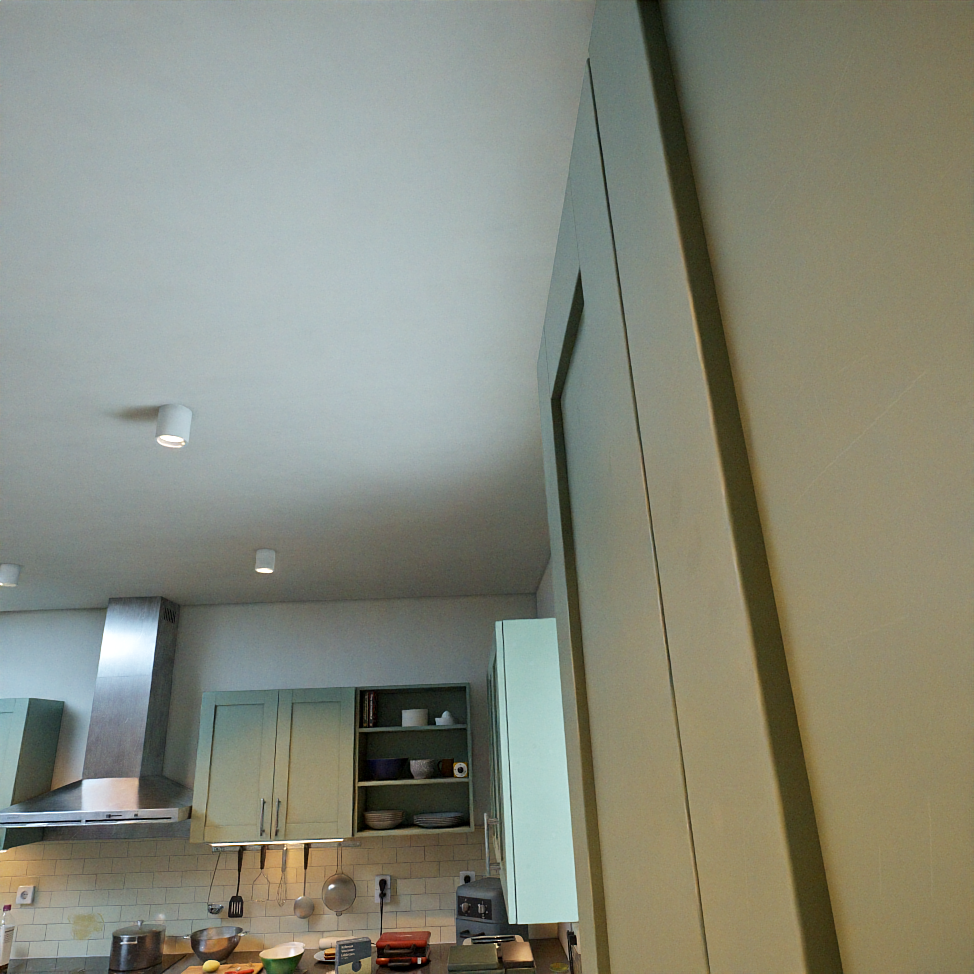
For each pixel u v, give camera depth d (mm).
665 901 242
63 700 3853
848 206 128
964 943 103
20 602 3823
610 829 380
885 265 118
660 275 224
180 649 3959
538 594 3950
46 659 3932
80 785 3410
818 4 136
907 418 113
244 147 1011
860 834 131
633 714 283
